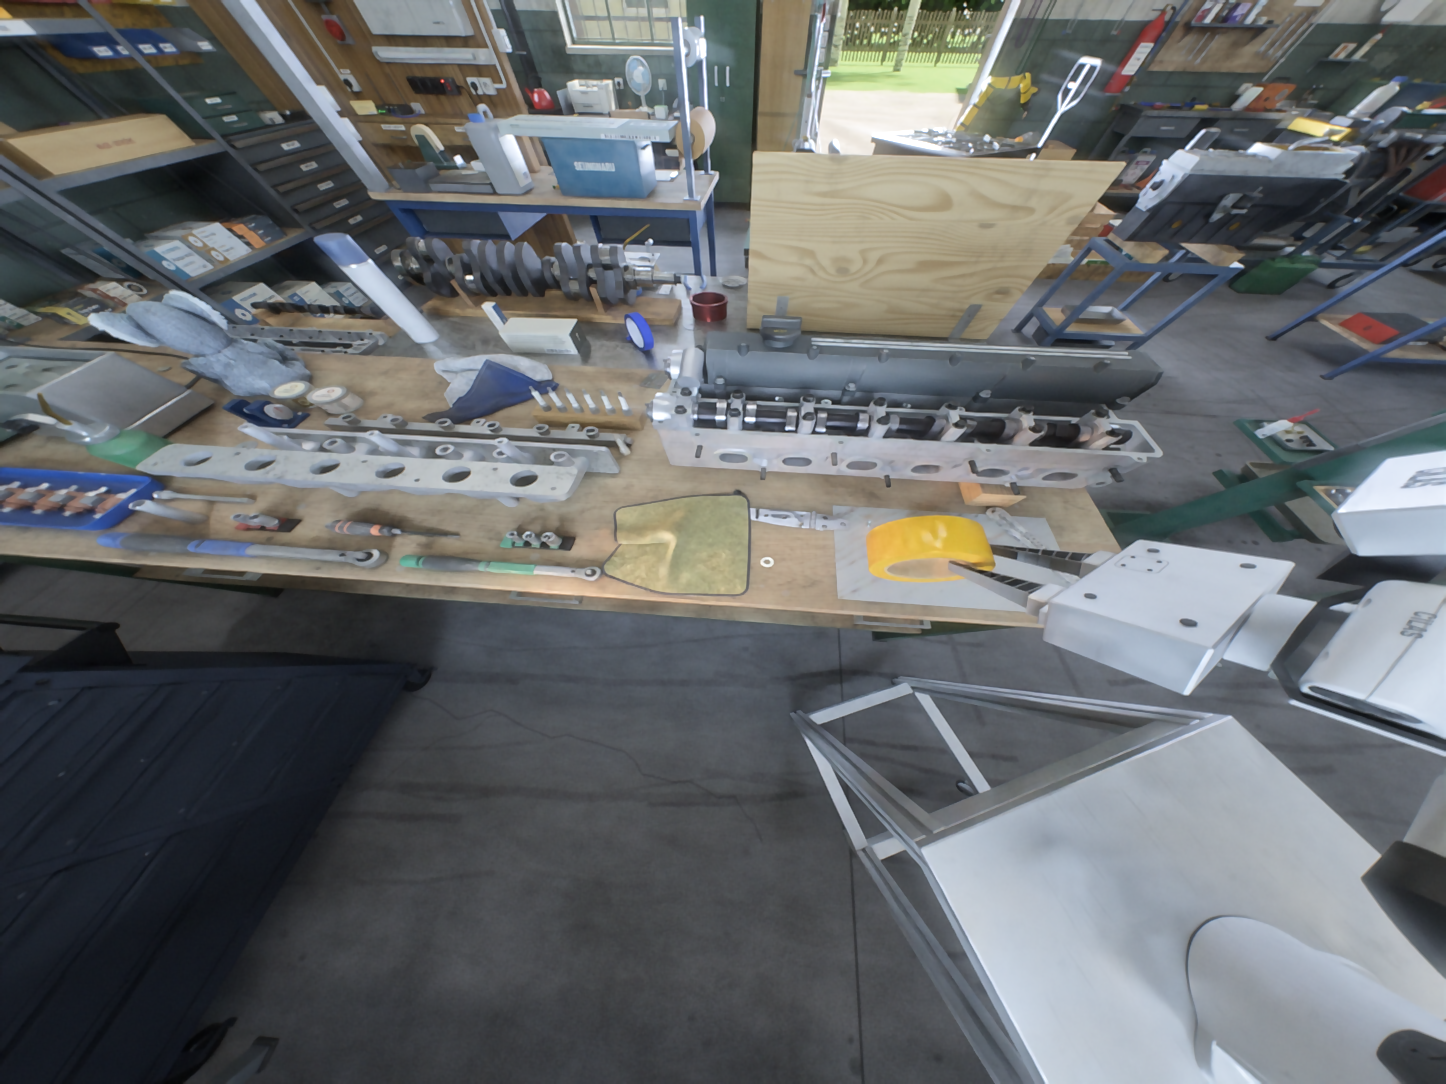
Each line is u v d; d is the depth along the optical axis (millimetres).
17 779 492
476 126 1373
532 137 2285
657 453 632
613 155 1440
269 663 802
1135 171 3599
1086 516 561
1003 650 1245
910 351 451
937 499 578
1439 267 3183
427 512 553
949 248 723
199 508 554
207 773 673
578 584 487
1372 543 129
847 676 1191
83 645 575
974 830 337
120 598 1323
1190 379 2188
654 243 1763
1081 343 2249
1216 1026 266
